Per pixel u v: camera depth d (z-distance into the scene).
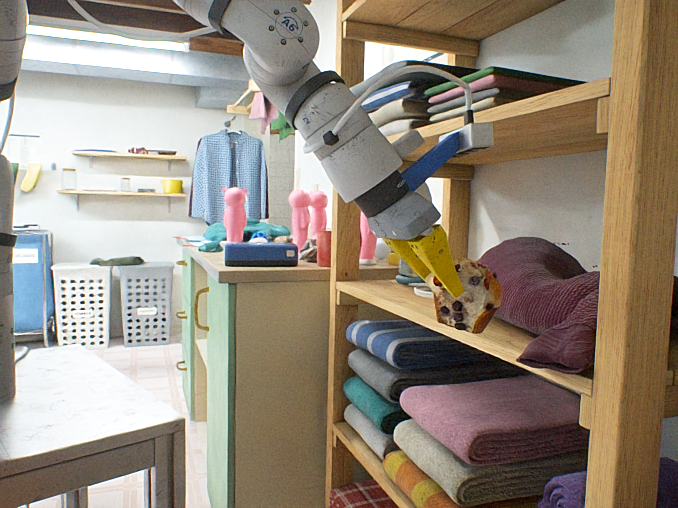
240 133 4.188
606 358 0.556
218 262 1.505
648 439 0.557
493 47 1.346
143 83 4.221
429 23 1.272
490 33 1.331
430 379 1.125
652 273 0.540
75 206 4.121
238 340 1.351
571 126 0.758
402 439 1.019
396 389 1.101
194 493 1.972
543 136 0.863
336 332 1.336
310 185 2.784
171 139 4.327
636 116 0.520
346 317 1.342
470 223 1.445
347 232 1.326
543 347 0.626
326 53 2.541
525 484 0.879
